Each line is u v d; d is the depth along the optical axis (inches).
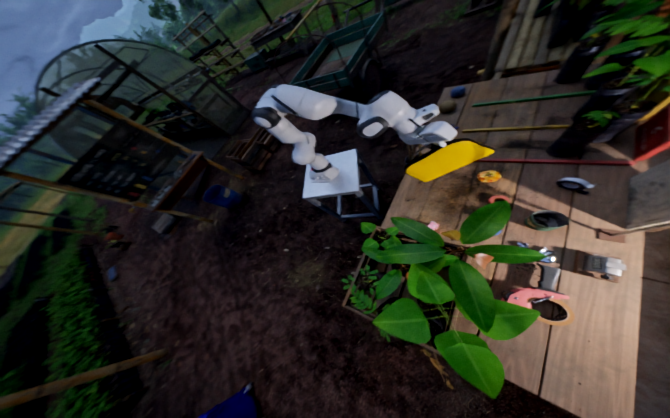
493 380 12.82
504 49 56.88
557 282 24.58
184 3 663.21
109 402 77.96
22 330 156.77
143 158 85.62
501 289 26.31
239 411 53.77
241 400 56.95
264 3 515.39
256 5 506.48
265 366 63.50
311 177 50.24
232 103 224.07
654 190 22.13
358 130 26.35
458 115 43.02
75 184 72.53
